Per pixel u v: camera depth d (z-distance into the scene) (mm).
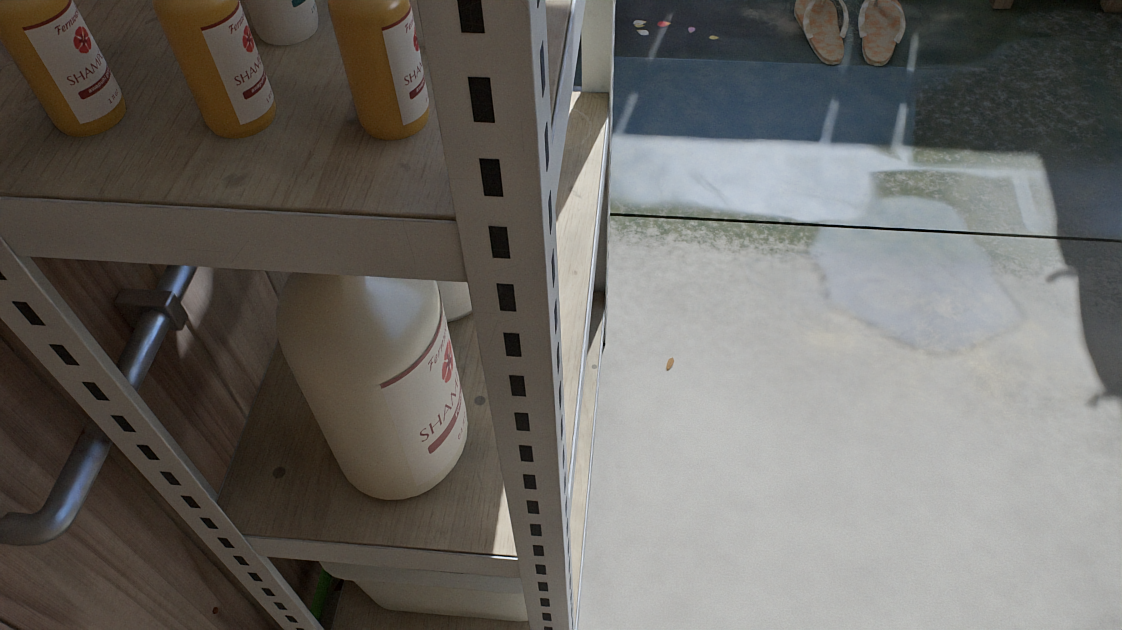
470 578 865
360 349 536
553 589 699
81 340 462
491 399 470
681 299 1433
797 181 1590
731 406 1300
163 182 379
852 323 1394
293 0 426
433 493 696
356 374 541
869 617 1098
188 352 745
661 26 1846
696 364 1350
